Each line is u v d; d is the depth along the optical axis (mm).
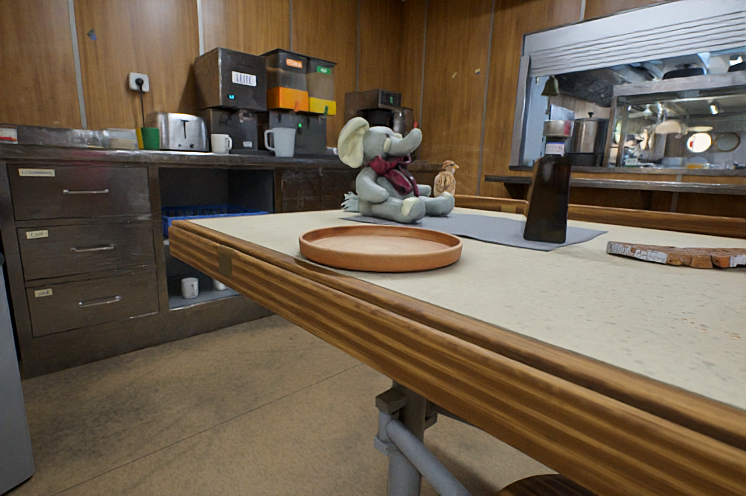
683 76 2161
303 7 2649
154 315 1766
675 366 222
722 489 164
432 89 3134
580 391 205
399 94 2835
